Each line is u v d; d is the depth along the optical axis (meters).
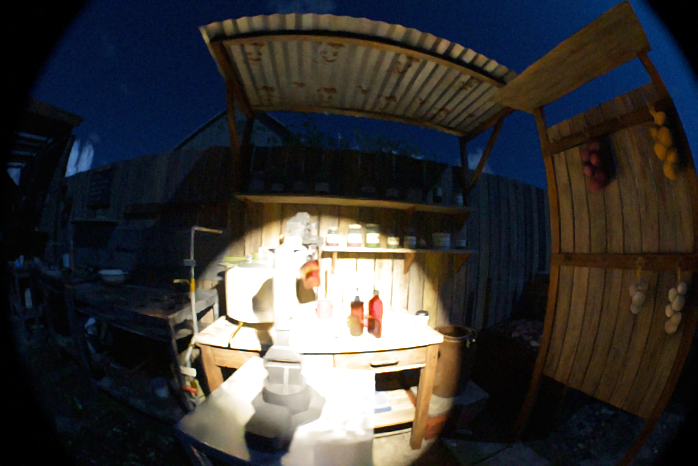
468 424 1.047
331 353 0.854
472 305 1.669
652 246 0.333
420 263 1.582
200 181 1.277
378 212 1.528
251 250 1.350
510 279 1.767
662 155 0.218
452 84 1.060
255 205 1.363
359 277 1.490
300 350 0.800
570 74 0.526
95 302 0.551
